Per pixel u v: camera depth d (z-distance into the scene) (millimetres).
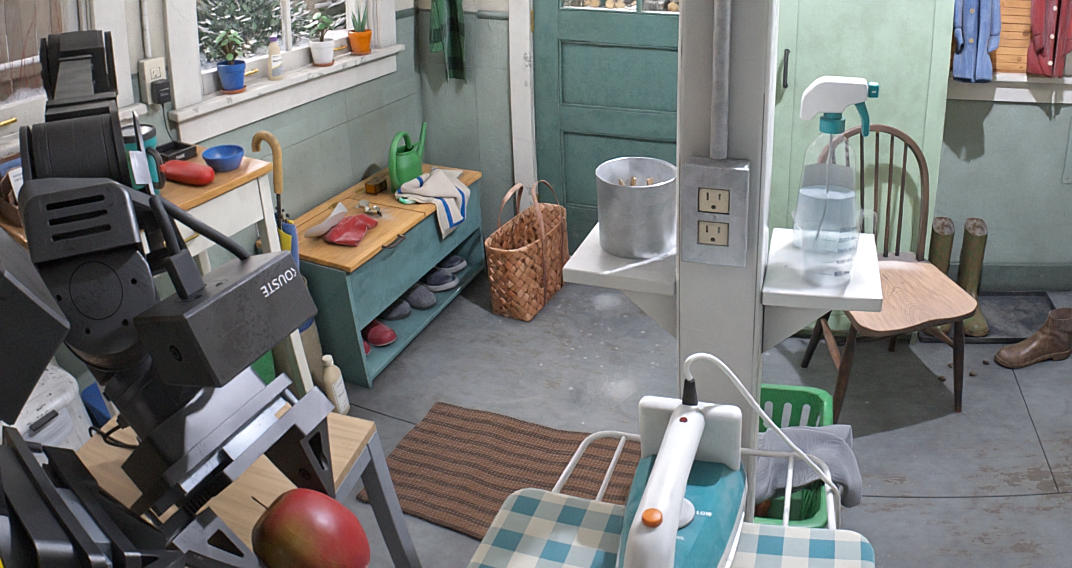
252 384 261
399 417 1645
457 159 2774
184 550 171
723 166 689
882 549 1331
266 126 1813
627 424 1772
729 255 692
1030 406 1863
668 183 809
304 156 1994
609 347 2160
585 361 2065
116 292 193
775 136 2167
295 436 262
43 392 691
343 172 2208
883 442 1734
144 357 211
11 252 126
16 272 115
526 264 2261
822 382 2028
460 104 2738
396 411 1668
